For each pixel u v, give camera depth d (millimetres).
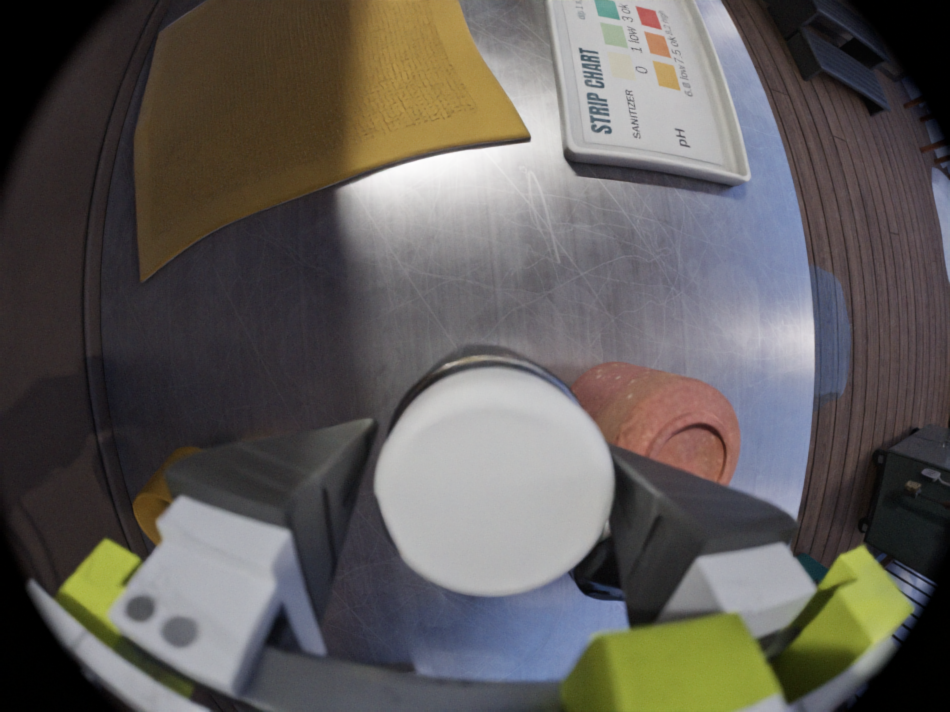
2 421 104
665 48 214
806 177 1114
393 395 230
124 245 219
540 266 227
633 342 231
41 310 151
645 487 77
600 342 231
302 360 228
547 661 246
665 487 74
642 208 226
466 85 215
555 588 241
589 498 86
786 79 1082
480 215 225
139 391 226
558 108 216
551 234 226
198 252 222
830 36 1047
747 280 230
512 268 227
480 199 224
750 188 226
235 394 228
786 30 1006
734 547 52
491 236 226
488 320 229
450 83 215
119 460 232
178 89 207
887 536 958
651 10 211
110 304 221
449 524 85
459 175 223
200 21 201
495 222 225
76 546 151
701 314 231
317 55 211
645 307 230
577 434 85
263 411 229
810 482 1195
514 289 228
